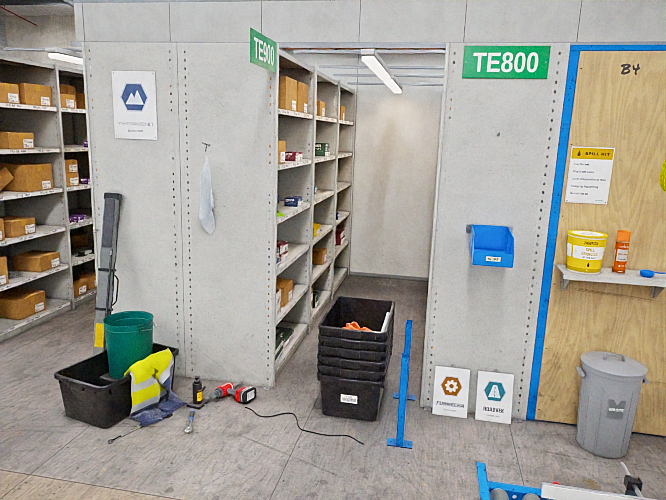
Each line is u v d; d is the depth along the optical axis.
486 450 2.961
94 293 5.311
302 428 3.117
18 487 2.540
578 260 2.871
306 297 4.518
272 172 3.307
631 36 5.472
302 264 4.467
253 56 2.773
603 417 2.888
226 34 6.278
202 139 3.354
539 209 3.041
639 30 5.448
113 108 3.425
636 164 2.900
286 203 4.085
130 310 3.700
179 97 3.330
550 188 3.007
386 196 6.281
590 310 3.097
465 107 3.011
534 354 3.210
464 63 2.962
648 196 2.919
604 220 2.987
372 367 3.121
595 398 2.900
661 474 2.808
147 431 3.035
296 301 4.114
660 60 2.783
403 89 6.008
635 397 2.854
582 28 5.543
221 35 6.291
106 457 2.787
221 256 3.486
